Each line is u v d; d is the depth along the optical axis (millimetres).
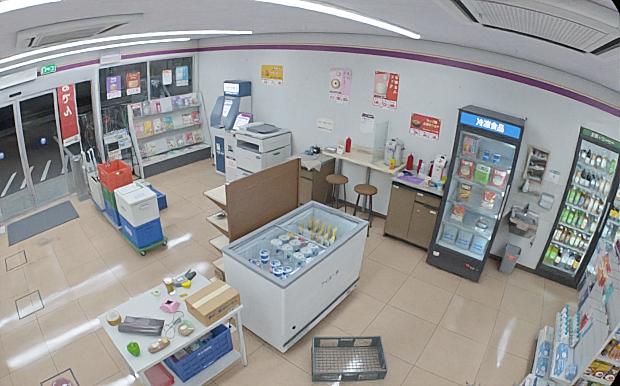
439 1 1027
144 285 3197
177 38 5218
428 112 3913
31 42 1400
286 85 5225
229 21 2885
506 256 3488
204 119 6869
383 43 3963
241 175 5444
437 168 3777
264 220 2982
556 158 2960
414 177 4022
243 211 2724
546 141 2997
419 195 3855
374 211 4925
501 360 2319
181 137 6636
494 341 2559
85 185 5016
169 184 5685
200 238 4158
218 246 2866
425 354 2528
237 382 2243
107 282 3135
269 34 5090
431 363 2423
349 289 3210
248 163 5236
